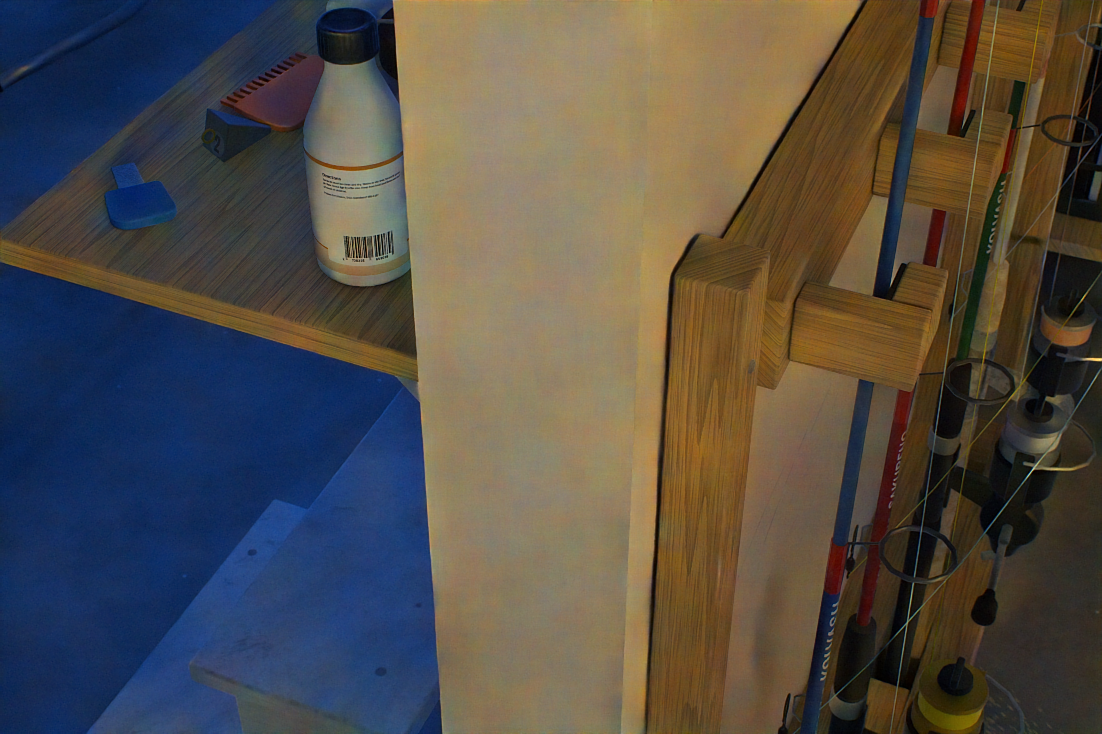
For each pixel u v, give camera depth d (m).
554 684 0.962
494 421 0.847
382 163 0.852
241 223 0.950
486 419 0.849
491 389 0.834
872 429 1.753
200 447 2.205
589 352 0.791
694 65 0.742
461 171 0.755
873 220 1.371
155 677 1.583
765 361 0.855
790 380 1.195
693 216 0.810
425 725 1.848
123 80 2.958
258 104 1.044
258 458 2.188
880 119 0.962
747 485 1.142
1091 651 1.931
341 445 2.208
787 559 1.415
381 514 1.401
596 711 0.961
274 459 2.187
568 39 0.688
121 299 2.457
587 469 0.840
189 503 2.123
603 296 0.766
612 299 0.764
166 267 0.917
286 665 1.274
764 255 0.806
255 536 1.729
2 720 1.854
